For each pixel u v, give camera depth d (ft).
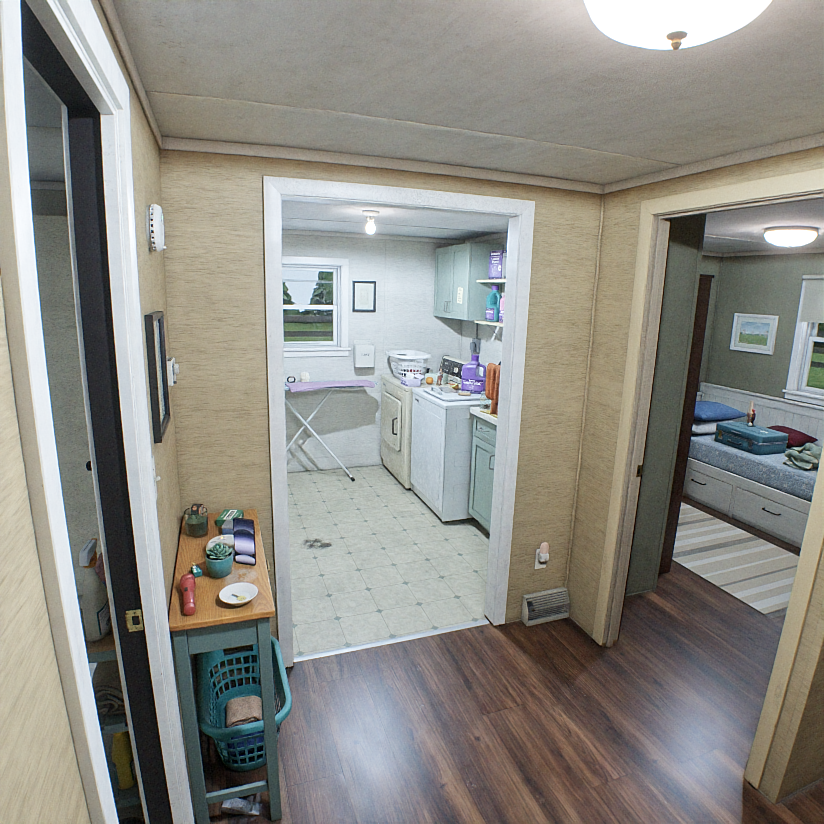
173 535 5.677
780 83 3.825
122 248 3.478
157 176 5.614
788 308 15.128
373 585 10.132
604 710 7.058
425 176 6.938
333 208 10.969
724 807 5.559
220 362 6.575
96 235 3.407
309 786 5.824
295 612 9.180
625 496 7.863
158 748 4.319
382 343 16.433
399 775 6.012
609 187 7.707
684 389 9.263
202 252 6.236
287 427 15.989
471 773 6.058
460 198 7.111
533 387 8.195
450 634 8.696
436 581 10.335
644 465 9.335
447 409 12.257
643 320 7.285
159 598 4.077
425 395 13.380
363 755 6.279
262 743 5.872
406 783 5.908
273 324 6.647
